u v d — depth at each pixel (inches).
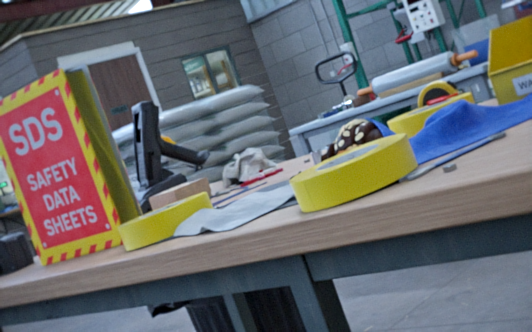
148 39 341.53
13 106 56.75
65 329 236.15
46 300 56.91
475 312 120.90
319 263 38.36
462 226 32.53
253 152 70.00
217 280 43.76
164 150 73.88
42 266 59.80
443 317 123.96
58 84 53.20
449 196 29.96
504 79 48.66
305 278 38.98
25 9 372.32
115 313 232.20
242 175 68.90
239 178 71.84
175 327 185.36
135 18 339.18
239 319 83.18
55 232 57.62
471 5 307.92
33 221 58.88
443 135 41.93
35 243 59.45
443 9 316.10
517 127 39.40
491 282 132.57
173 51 349.50
